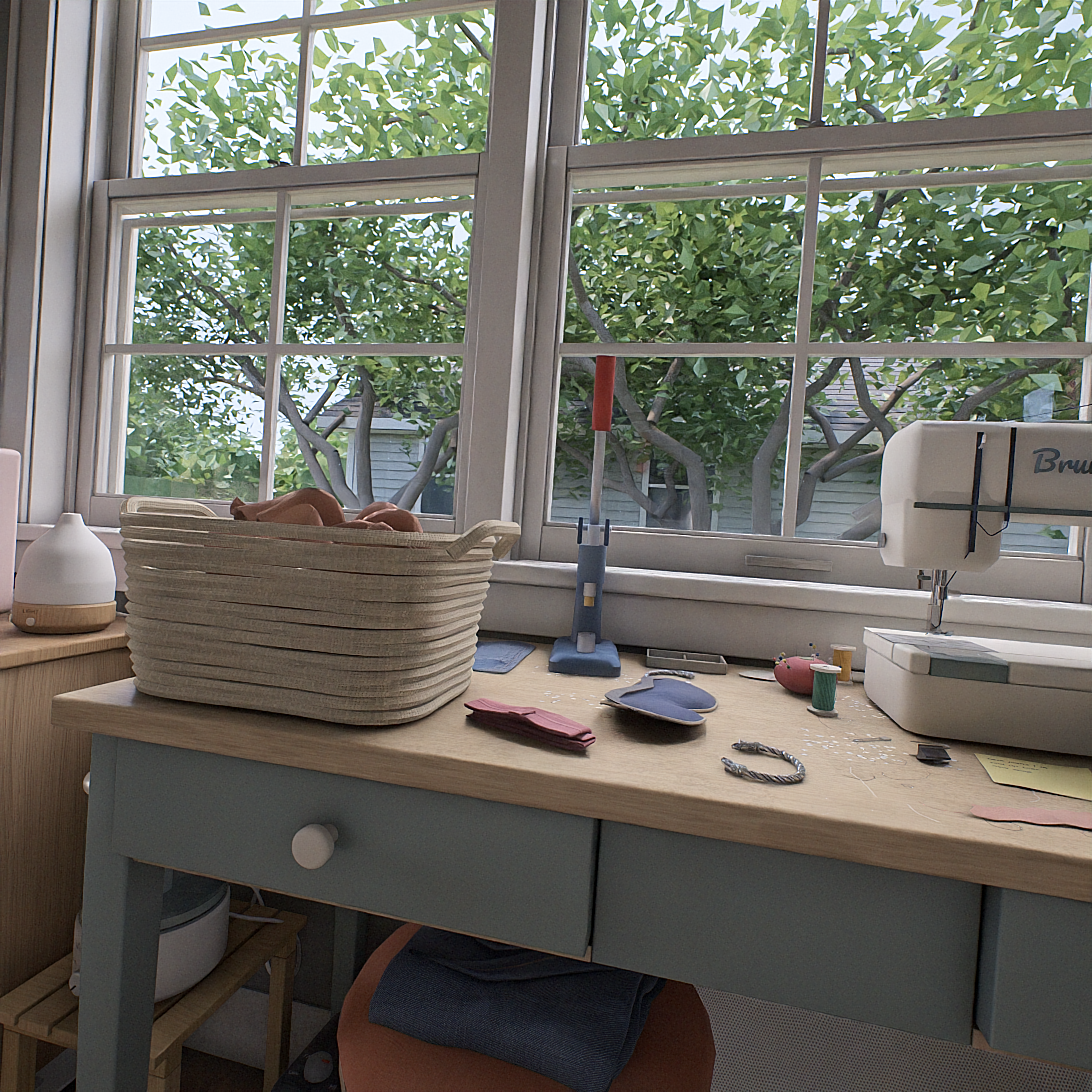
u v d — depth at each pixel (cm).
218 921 85.0
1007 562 89.6
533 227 103.9
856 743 54.9
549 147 104.8
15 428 118.6
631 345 102.5
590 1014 50.5
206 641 51.7
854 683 80.7
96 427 126.3
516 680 69.7
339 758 46.8
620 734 53.0
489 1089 47.8
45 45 117.1
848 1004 41.7
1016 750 56.2
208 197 121.0
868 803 41.8
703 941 43.8
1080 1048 37.1
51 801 87.2
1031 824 40.2
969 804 42.8
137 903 55.4
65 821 89.3
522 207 98.2
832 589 84.5
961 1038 40.1
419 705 52.5
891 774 47.7
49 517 123.1
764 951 42.9
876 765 49.5
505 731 51.7
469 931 45.8
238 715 51.1
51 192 119.2
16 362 118.6
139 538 52.2
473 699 60.7
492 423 99.1
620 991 53.1
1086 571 87.4
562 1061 47.9
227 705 51.6
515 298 98.3
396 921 102.3
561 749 48.2
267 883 49.5
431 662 52.3
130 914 54.8
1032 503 58.2
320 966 105.4
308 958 105.9
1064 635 79.8
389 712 50.0
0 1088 79.1
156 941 57.8
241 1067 106.2
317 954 105.5
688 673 76.6
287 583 49.4
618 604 92.5
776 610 87.6
